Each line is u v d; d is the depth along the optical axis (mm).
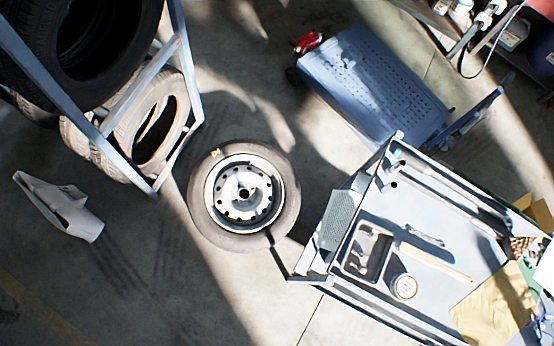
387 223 1010
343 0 2352
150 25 1044
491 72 2385
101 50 1095
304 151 1985
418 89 2009
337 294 1664
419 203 1043
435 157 2101
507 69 2427
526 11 2278
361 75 1974
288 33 2199
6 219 1623
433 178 1054
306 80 2013
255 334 1677
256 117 2001
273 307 1727
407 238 1006
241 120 1982
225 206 1680
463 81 2311
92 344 1534
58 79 789
